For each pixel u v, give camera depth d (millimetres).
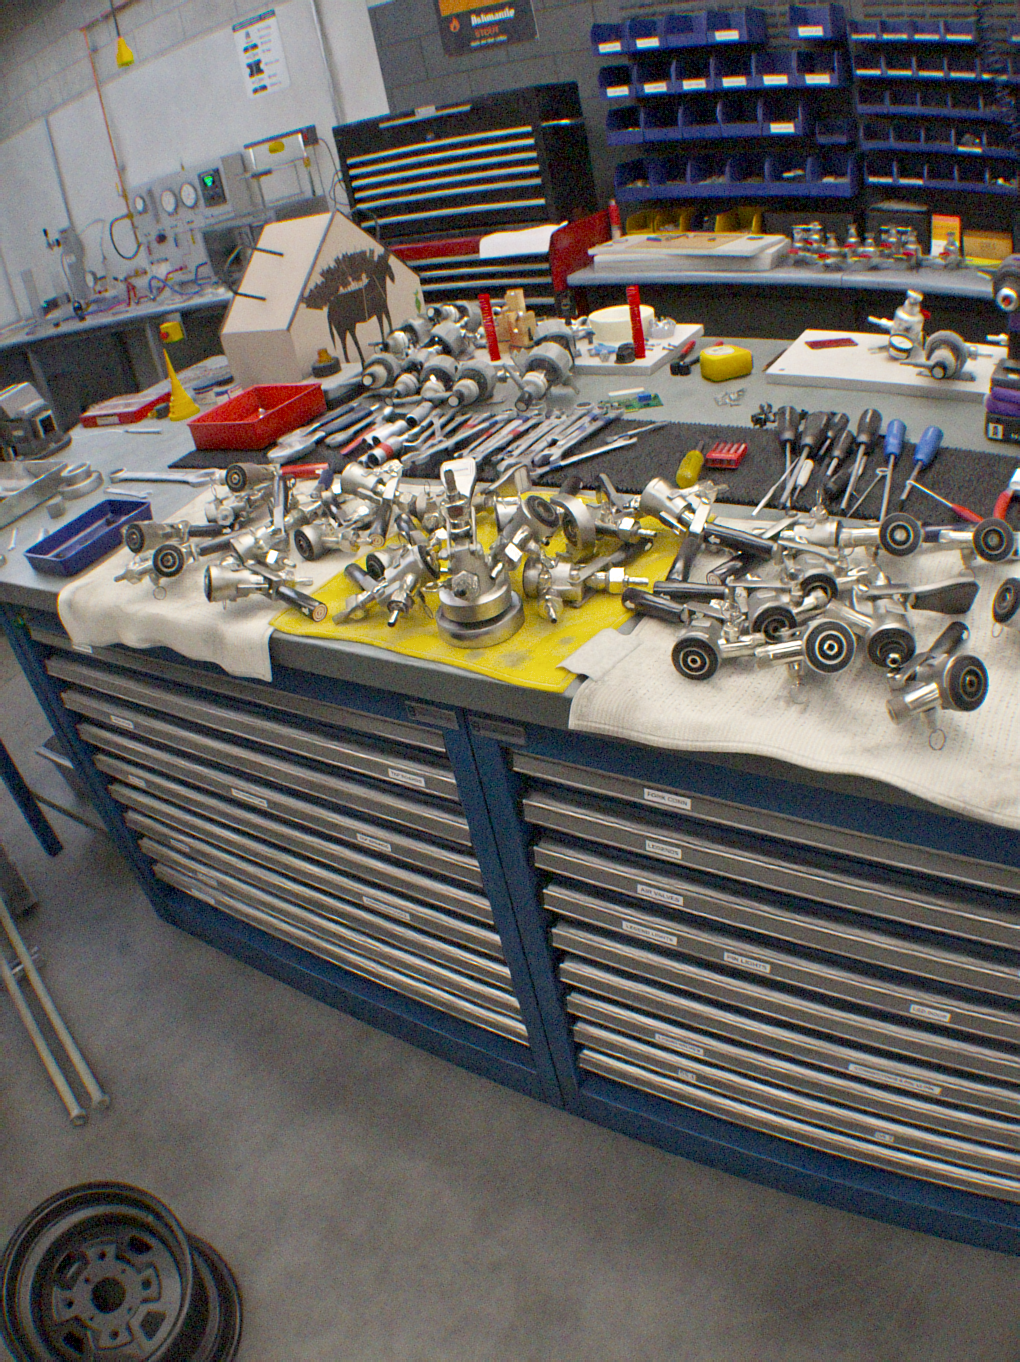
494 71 3166
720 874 933
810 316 2696
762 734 749
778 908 948
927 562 921
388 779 1152
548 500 1193
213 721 1317
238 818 1470
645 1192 1326
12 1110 1603
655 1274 1208
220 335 1887
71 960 1935
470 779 1047
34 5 3915
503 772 1011
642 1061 1254
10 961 1955
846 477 1070
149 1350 1071
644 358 1593
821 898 878
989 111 2211
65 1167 1486
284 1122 1534
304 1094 1579
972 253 2555
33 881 2180
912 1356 999
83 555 1322
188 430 1843
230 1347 1169
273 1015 1739
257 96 3726
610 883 1043
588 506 1034
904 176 2600
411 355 1672
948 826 736
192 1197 1421
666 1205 1300
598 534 1023
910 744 707
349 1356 1159
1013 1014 850
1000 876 745
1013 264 1025
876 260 2452
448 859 1200
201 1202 1412
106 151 4376
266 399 1772
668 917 1062
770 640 838
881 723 734
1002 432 1133
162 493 1538
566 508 1001
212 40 3618
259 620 1065
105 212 4673
